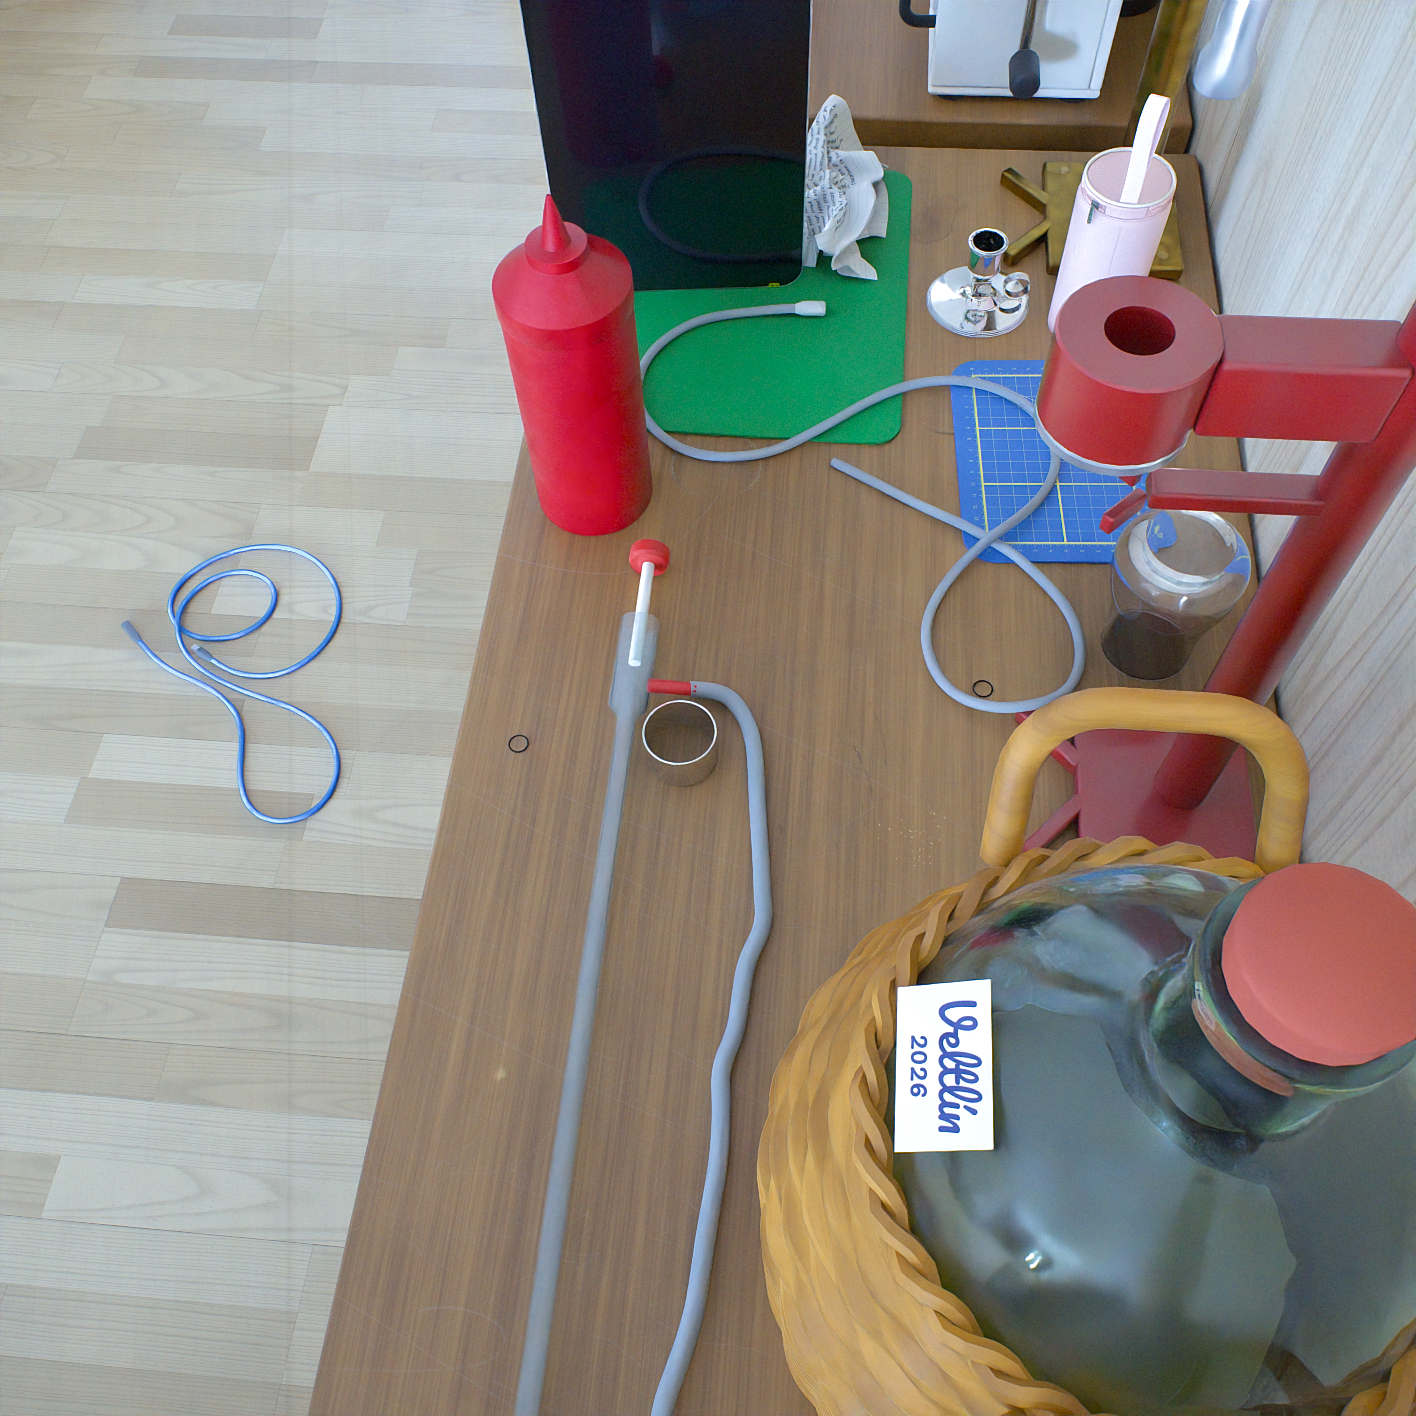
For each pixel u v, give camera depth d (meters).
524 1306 0.646
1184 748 0.716
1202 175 1.065
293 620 1.923
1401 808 0.639
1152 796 0.762
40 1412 1.406
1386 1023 0.284
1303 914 0.296
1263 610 0.605
